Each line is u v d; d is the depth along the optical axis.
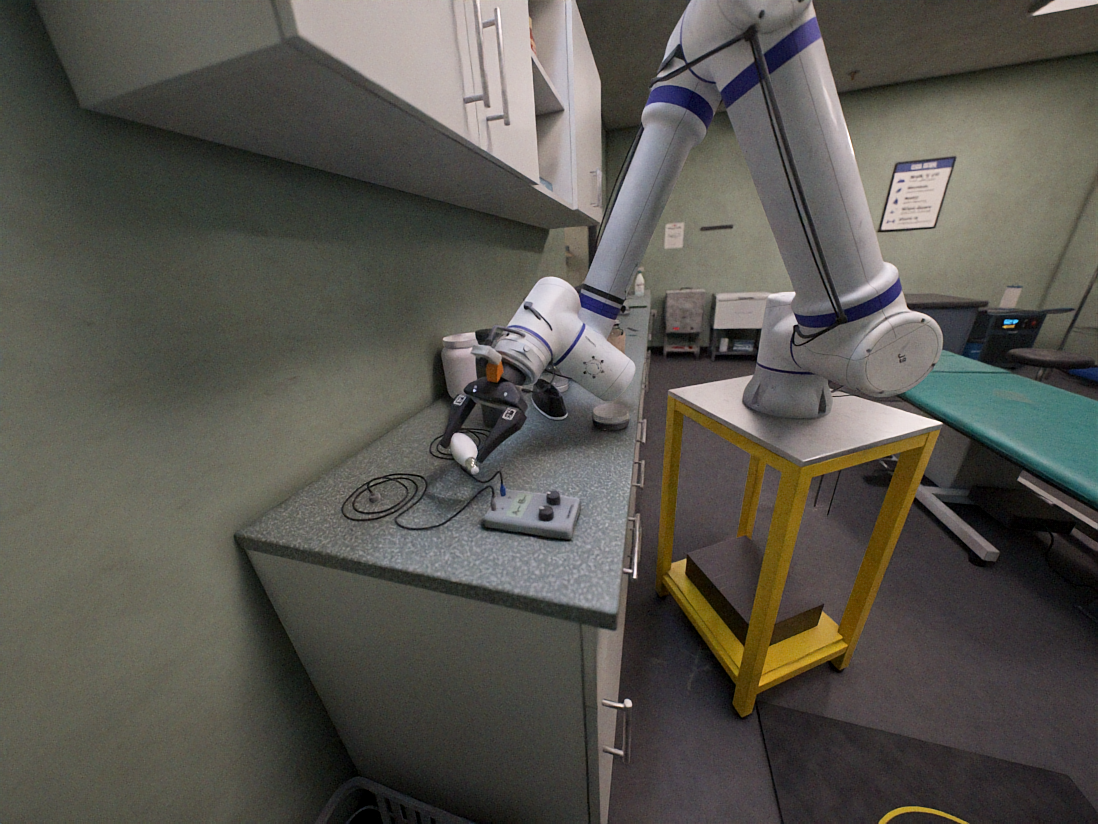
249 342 0.554
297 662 0.654
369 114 0.447
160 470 0.458
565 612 0.402
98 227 0.397
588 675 0.444
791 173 0.537
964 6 2.270
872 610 1.270
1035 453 1.179
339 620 0.561
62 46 0.359
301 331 0.636
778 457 0.727
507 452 0.727
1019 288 3.374
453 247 1.104
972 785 0.838
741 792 0.862
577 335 0.622
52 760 0.380
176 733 0.484
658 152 0.641
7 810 0.353
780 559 0.766
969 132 3.315
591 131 1.572
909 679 1.061
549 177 1.342
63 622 0.384
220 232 0.510
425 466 0.695
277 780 0.625
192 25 0.315
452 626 0.481
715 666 1.131
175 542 0.476
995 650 1.120
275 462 0.601
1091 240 3.223
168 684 0.474
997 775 0.851
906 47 2.716
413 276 0.926
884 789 0.842
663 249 4.381
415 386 0.953
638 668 1.140
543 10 1.161
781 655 1.013
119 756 0.430
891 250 3.793
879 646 1.155
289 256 0.609
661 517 1.243
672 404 1.064
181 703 0.488
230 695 0.547
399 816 0.712
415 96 0.440
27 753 0.364
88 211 0.390
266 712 0.602
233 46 0.312
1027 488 1.692
